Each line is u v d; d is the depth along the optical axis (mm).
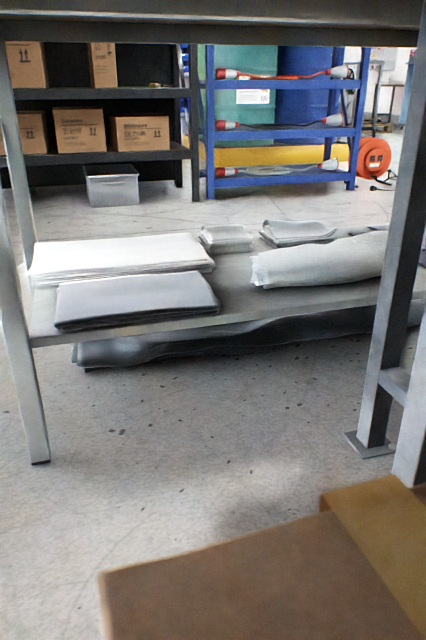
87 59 2940
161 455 971
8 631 661
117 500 867
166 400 1138
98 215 2698
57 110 2623
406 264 814
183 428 1046
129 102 3100
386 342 873
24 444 1001
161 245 1243
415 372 549
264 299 1004
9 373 1244
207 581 229
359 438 999
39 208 2847
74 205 2915
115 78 2634
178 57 2934
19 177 1191
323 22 757
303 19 747
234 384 1197
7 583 724
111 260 1133
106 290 1005
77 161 2699
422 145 730
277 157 4288
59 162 2677
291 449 986
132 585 228
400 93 7776
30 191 3202
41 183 3159
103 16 677
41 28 1084
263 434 1028
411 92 728
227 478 915
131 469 936
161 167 3320
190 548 778
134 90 2628
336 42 1267
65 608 690
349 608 218
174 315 922
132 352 1222
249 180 3061
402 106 6577
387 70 8013
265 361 1295
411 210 772
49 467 941
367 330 1379
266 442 1005
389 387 875
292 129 3007
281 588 226
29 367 857
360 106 3053
